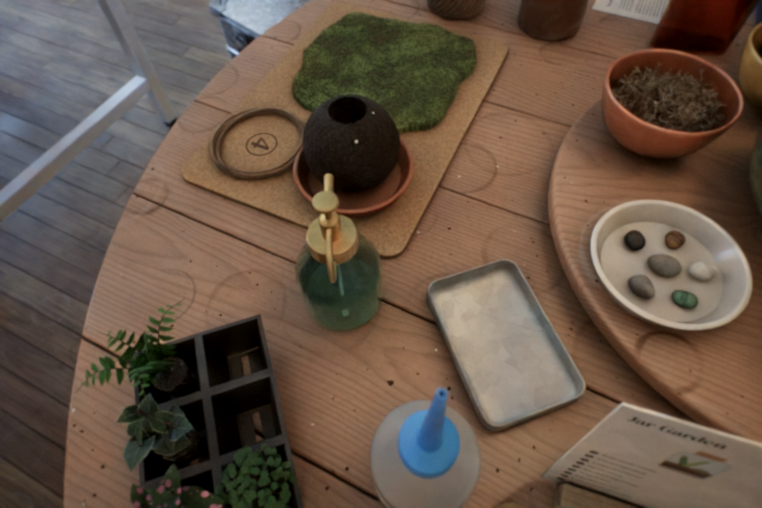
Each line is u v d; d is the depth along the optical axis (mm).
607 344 406
